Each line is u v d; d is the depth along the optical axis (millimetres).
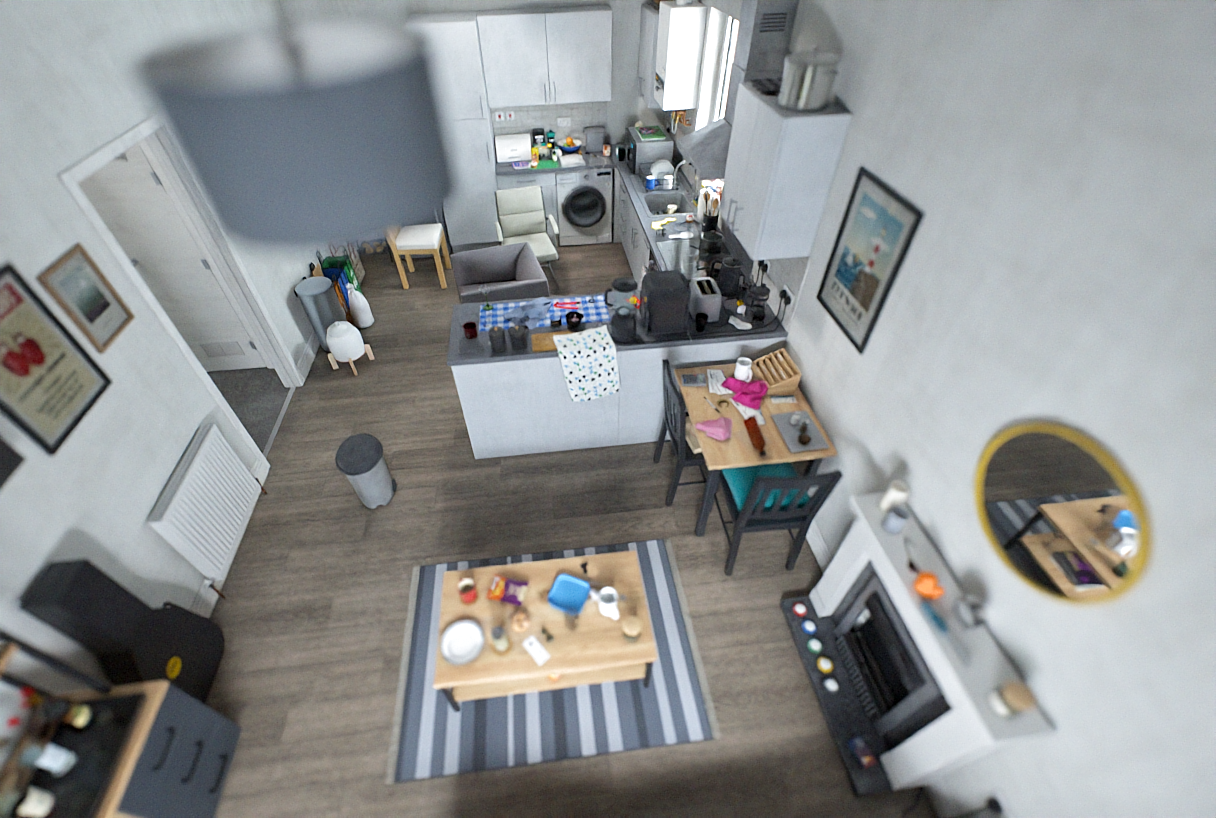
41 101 2272
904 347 2254
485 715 2608
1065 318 1549
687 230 4297
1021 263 1673
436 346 4759
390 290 5452
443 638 2446
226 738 2384
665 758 2468
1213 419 1225
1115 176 1382
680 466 3198
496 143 5435
